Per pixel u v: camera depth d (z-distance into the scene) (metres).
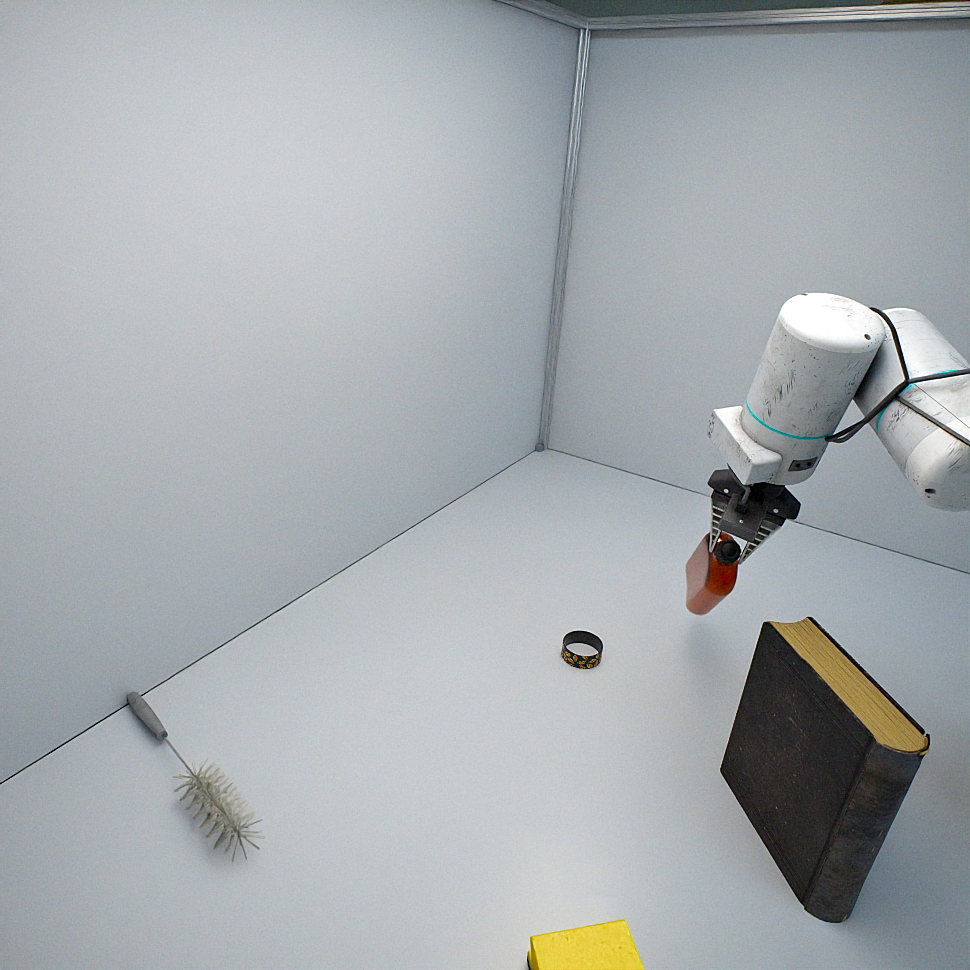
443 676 1.048
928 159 1.202
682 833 0.827
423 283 1.244
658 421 1.654
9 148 0.661
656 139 1.437
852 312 0.671
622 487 1.667
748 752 0.844
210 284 0.884
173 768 0.873
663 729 0.974
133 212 0.776
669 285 1.527
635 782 0.890
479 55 1.192
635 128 1.453
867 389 0.690
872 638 1.186
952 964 0.707
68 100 0.690
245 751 0.903
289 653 1.076
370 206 1.079
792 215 1.347
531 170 1.434
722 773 0.906
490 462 1.652
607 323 1.640
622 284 1.586
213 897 0.729
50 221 0.708
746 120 1.335
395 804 0.843
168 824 0.803
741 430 0.766
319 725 0.949
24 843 0.773
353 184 1.037
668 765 0.918
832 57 1.227
